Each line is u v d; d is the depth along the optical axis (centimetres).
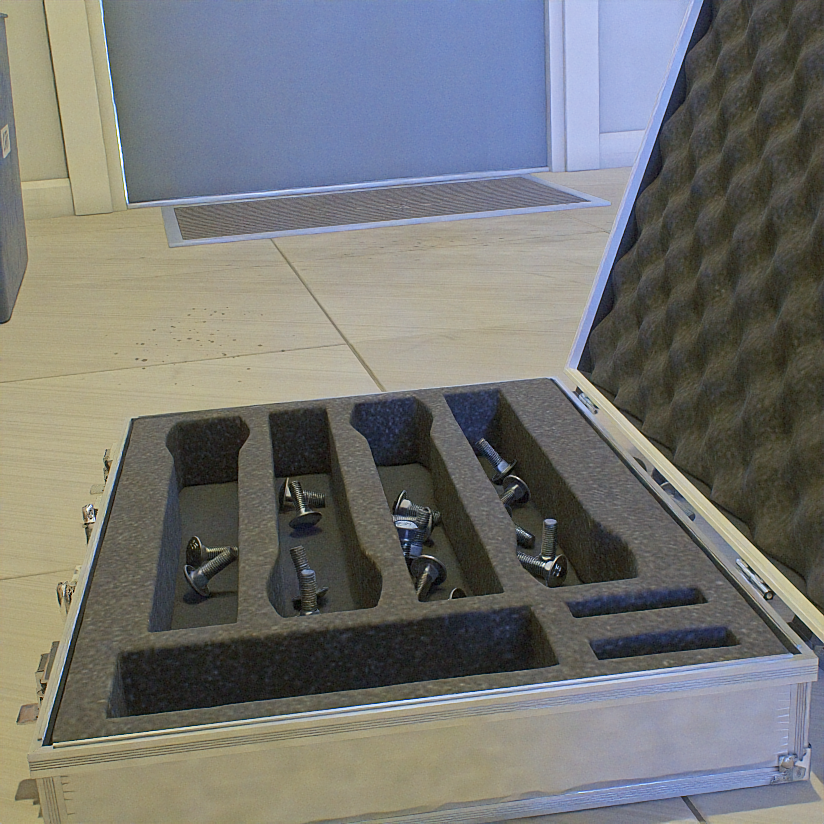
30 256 177.8
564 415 75.6
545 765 46.2
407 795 45.8
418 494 76.8
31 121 210.3
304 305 135.6
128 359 117.4
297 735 44.2
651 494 63.6
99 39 208.7
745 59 70.4
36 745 43.6
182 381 108.9
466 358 110.3
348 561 67.9
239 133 220.8
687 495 60.8
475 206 194.5
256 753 44.4
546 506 70.6
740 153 67.2
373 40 221.0
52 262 171.9
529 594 52.7
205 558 67.5
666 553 55.8
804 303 56.5
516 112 230.9
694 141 73.1
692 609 50.6
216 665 50.9
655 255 76.4
